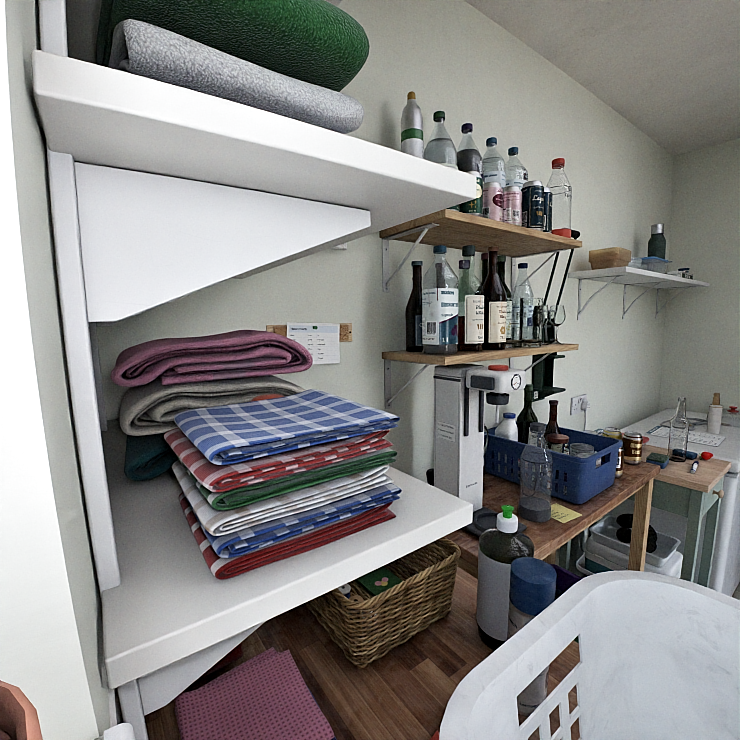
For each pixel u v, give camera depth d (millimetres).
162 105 186
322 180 278
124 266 247
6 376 130
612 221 1896
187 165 243
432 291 943
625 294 2051
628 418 2244
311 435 294
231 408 382
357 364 1062
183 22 312
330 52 362
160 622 221
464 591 748
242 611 237
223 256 283
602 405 2010
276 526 277
